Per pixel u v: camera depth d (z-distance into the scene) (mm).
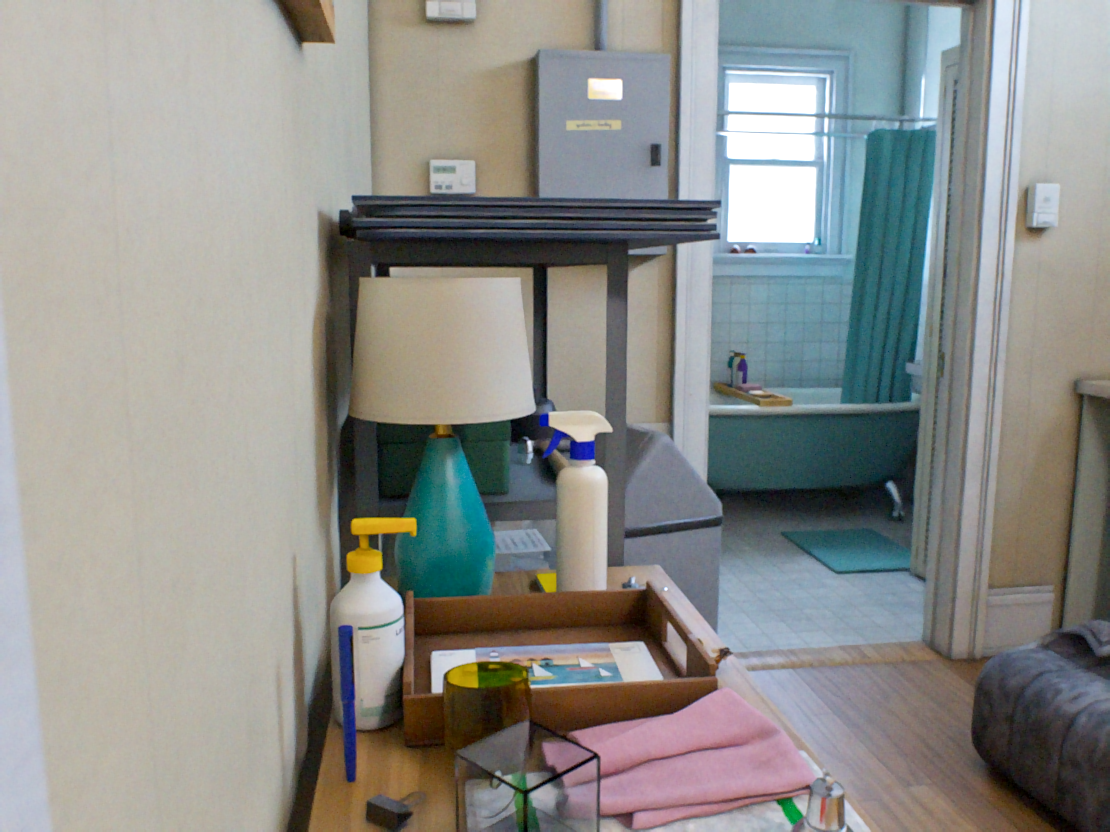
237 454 616
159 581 427
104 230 361
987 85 2741
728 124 5063
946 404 2958
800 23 4961
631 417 2742
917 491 3812
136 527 394
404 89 2510
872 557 4080
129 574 383
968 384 2881
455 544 1174
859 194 5153
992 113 2737
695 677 893
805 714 2631
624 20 2564
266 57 764
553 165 2508
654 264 2682
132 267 396
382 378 1105
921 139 4385
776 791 750
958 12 4557
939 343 3639
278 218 819
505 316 1128
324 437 1175
